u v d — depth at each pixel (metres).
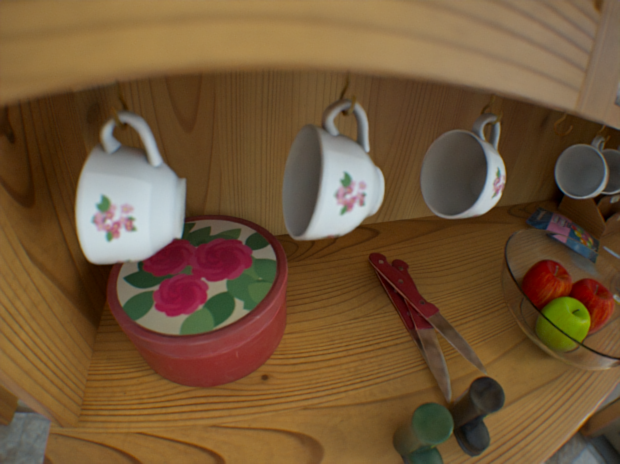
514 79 0.090
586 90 0.104
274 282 0.270
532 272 0.342
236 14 0.058
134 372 0.250
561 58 0.089
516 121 0.488
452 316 0.347
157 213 0.163
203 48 0.060
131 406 0.219
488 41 0.078
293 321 0.333
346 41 0.069
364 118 0.192
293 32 0.064
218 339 0.211
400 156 0.457
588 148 0.325
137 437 0.195
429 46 0.075
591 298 0.275
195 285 0.256
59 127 0.236
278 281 0.269
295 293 0.371
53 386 0.172
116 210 0.143
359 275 0.407
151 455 0.184
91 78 0.054
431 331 0.309
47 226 0.213
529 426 0.214
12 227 0.161
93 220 0.138
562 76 0.095
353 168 0.183
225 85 0.321
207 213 0.413
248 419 0.229
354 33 0.068
